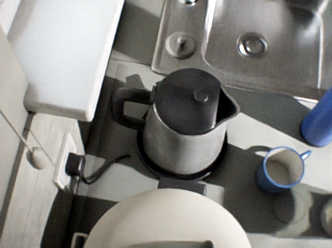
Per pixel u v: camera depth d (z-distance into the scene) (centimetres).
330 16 122.2
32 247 65.7
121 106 82.4
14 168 54.1
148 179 93.9
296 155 87.5
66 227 89.1
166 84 76.9
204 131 74.7
